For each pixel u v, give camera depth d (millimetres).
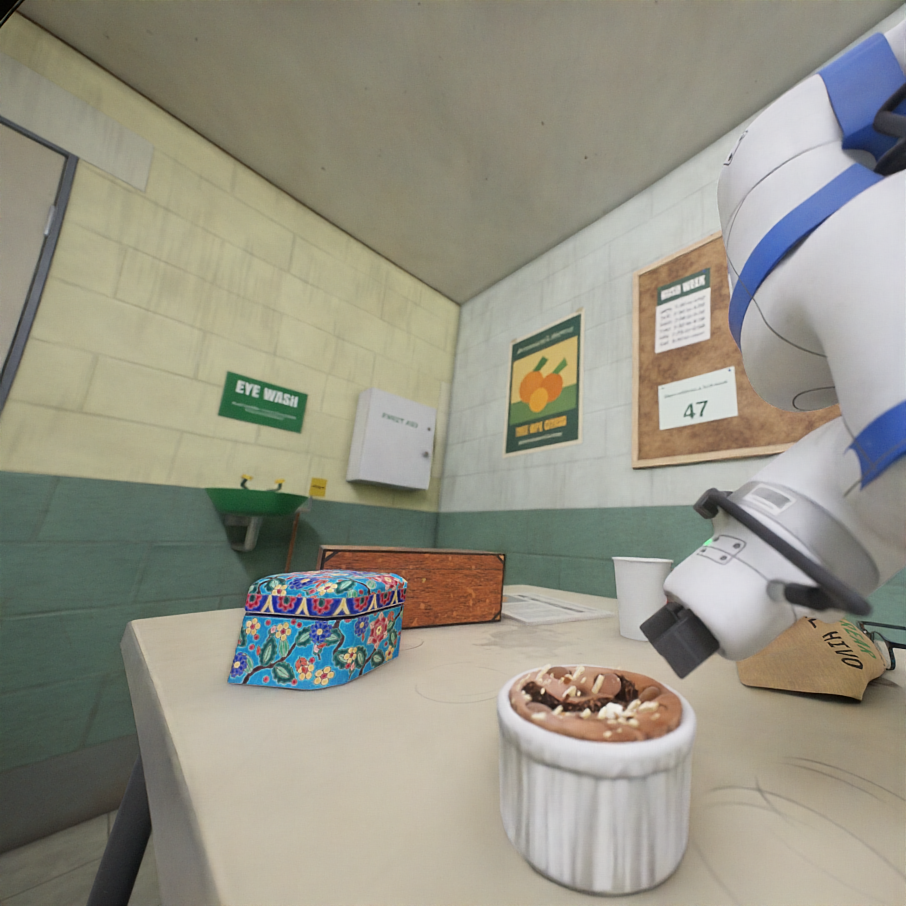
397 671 343
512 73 1223
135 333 1312
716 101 1271
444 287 2228
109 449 1248
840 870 160
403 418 1869
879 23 1120
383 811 173
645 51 1162
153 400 1324
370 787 189
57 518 1172
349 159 1519
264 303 1584
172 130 1447
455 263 2029
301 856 152
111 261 1296
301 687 297
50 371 1187
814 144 211
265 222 1619
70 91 1290
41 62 1257
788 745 249
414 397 2091
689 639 174
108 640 1224
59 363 1200
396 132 1409
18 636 1121
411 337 2104
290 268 1669
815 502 171
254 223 1589
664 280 1404
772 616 160
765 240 217
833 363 162
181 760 215
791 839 172
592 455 1502
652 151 1418
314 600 309
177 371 1373
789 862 160
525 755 153
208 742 228
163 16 1202
